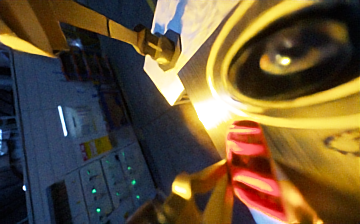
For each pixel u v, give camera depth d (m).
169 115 1.517
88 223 1.965
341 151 0.079
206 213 0.065
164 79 0.483
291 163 0.106
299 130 0.095
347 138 0.077
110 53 3.752
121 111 3.908
